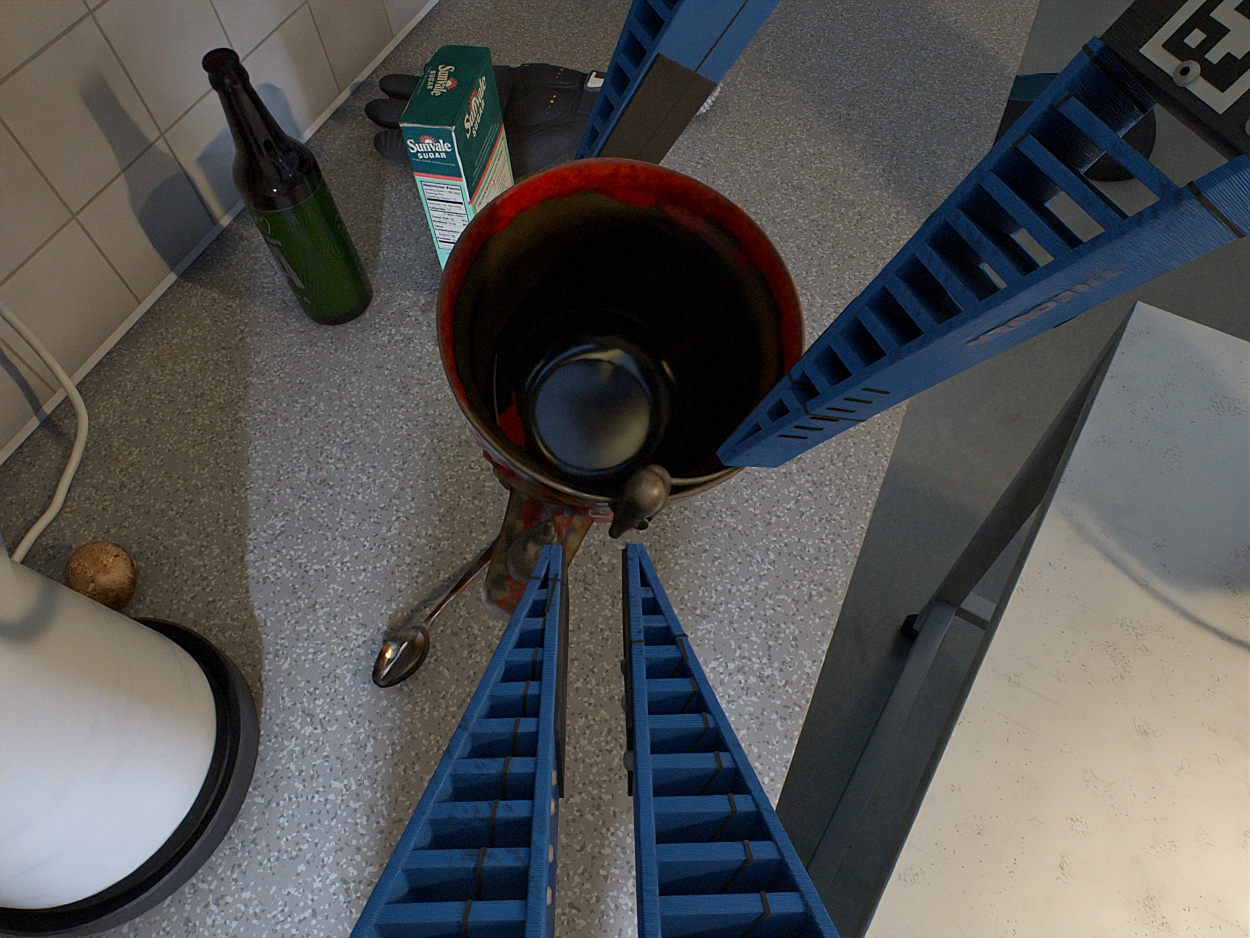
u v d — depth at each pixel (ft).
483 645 1.820
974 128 2.638
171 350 2.279
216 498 2.034
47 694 1.241
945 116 2.672
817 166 2.572
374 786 1.676
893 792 4.448
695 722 0.522
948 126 2.647
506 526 0.767
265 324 2.316
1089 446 2.322
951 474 5.430
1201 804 1.843
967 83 2.754
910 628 4.738
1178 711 1.947
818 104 2.724
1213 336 2.504
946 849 1.813
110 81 2.051
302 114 2.674
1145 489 2.247
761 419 0.655
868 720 4.645
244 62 2.400
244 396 2.190
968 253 0.593
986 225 0.563
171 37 2.163
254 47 2.415
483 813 0.472
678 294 0.929
